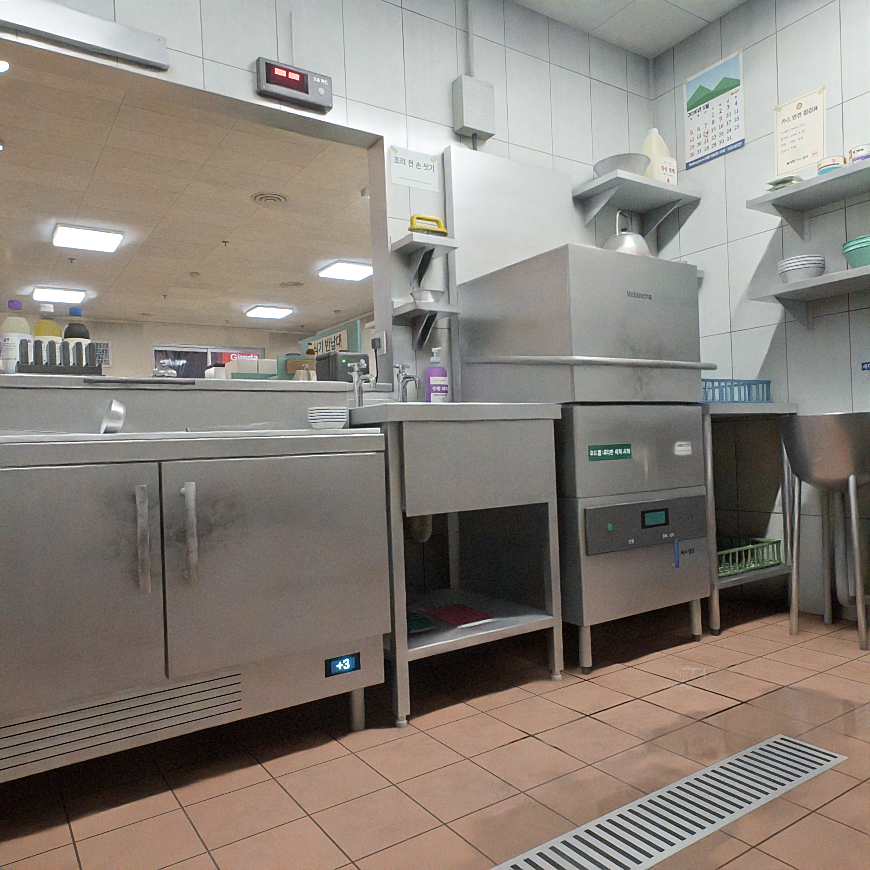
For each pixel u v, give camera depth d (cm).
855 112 266.5
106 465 143.8
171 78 216.2
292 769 162.9
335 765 164.0
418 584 261.4
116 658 144.0
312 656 173.1
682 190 311.9
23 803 153.2
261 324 1059.0
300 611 166.4
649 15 308.5
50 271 721.8
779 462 294.7
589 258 221.4
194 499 147.6
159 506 149.3
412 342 262.1
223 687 160.8
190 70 219.5
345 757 168.0
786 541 287.0
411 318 262.1
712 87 315.9
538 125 301.2
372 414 187.8
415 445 186.3
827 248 276.0
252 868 125.3
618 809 139.6
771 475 297.8
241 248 663.6
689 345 248.5
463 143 278.4
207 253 676.1
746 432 306.7
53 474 138.5
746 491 307.6
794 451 250.6
